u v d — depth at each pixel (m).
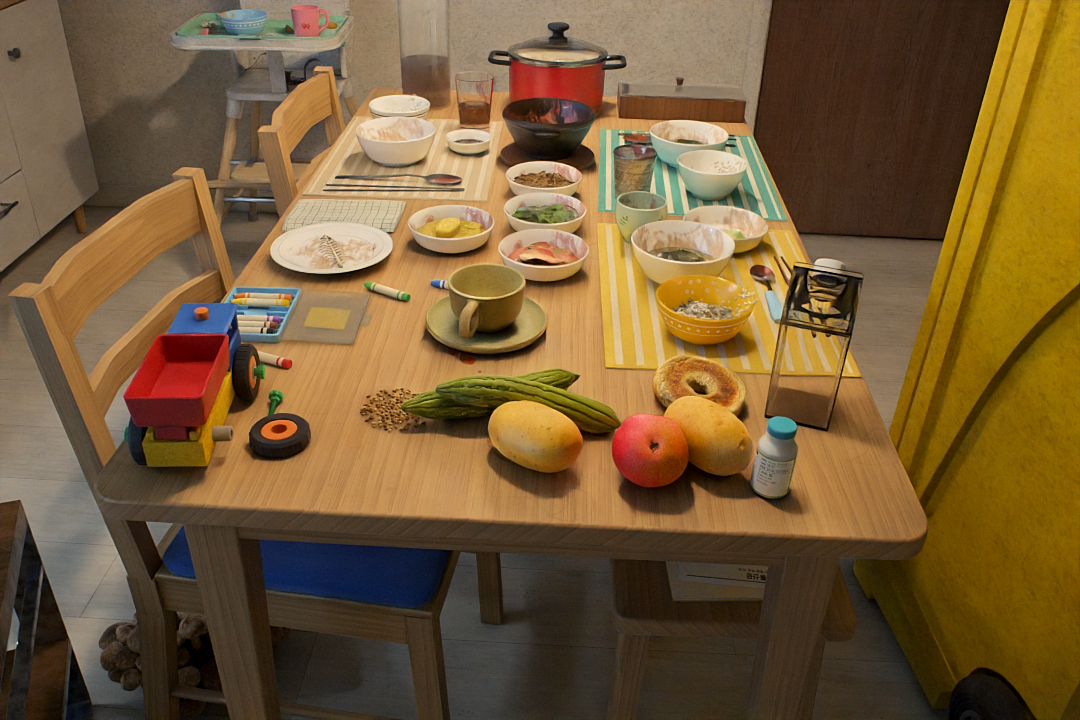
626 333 1.160
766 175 1.648
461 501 0.885
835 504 0.896
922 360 1.557
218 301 1.437
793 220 3.246
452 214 1.408
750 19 2.898
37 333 1.038
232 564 0.991
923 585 1.639
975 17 2.864
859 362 2.551
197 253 1.397
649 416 0.889
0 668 1.096
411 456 0.941
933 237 3.255
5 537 1.245
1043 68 1.234
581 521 0.866
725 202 1.536
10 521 1.272
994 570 1.420
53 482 2.025
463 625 1.719
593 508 0.882
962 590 1.512
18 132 2.619
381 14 2.939
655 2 2.884
